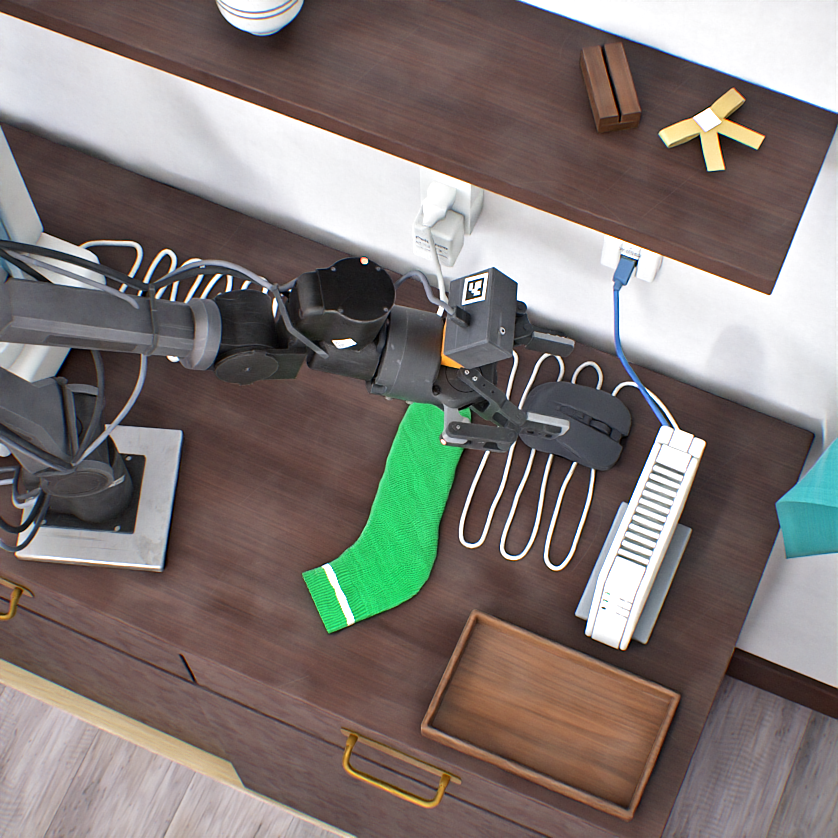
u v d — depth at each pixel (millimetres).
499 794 1619
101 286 1316
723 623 1586
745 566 1608
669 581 1594
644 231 1213
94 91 1708
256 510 1633
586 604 1586
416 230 1550
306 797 2131
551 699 1554
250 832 2352
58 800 2370
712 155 1226
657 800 1522
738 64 1252
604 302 1654
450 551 1616
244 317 1375
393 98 1258
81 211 1764
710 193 1225
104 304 1316
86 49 1639
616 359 1693
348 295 1350
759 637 2283
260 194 1756
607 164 1235
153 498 1624
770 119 1249
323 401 1677
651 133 1245
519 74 1266
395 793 1649
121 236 1752
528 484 1642
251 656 1577
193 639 1583
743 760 2387
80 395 1504
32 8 1294
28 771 2387
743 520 1626
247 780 2212
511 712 1549
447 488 1633
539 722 1546
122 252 1744
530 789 1527
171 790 2376
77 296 1305
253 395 1680
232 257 1741
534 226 1583
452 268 1723
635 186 1227
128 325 1321
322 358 1403
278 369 1402
